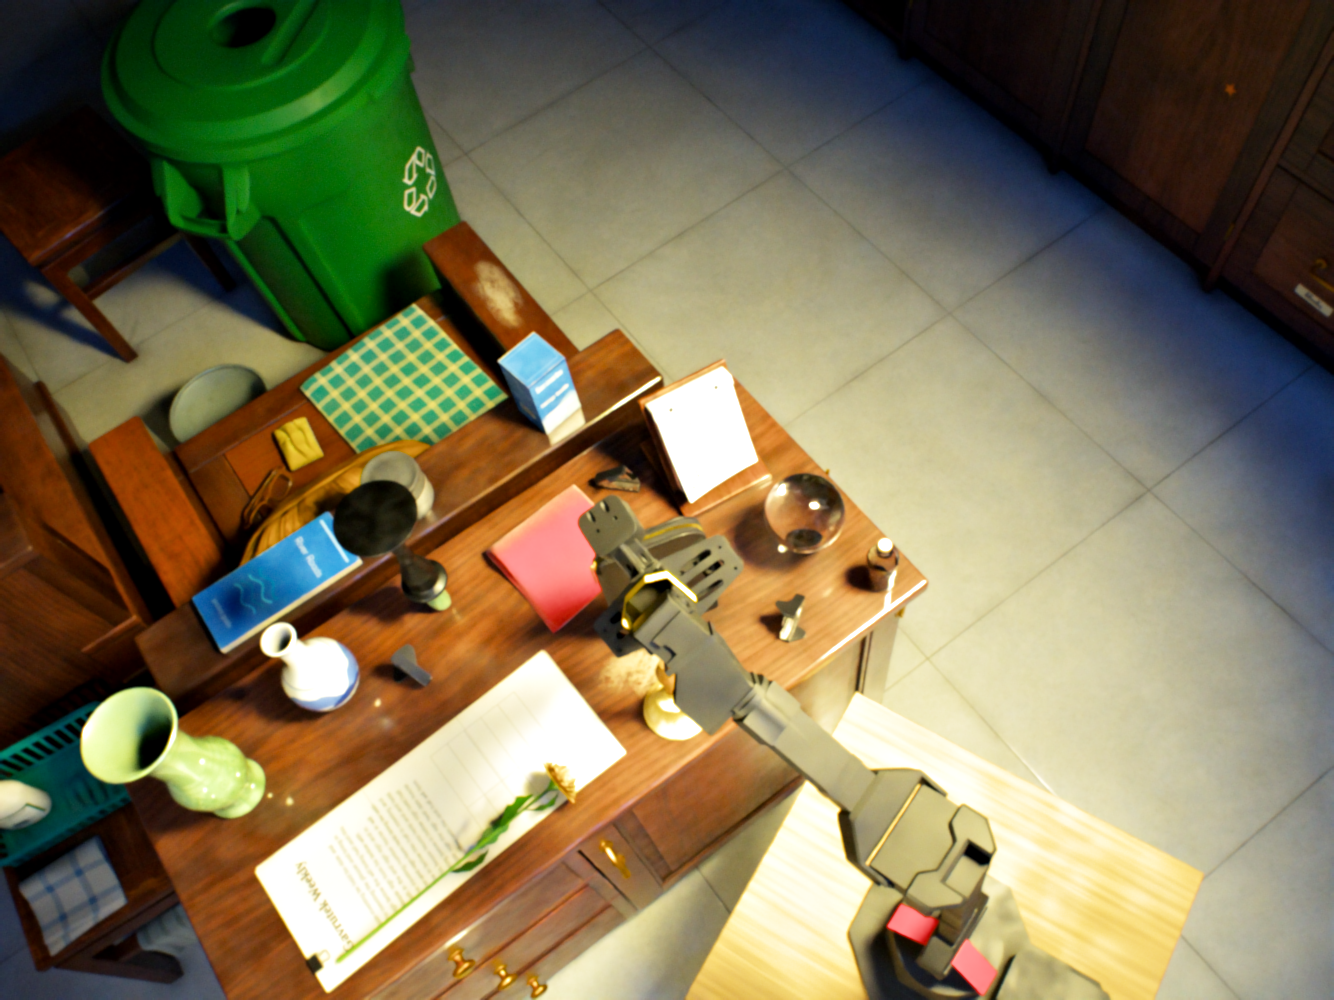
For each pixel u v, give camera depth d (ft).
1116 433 7.672
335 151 6.774
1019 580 7.250
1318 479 7.367
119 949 5.984
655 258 8.786
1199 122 7.280
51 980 6.691
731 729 4.309
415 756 4.371
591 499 4.828
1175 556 7.219
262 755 4.440
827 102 9.376
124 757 3.795
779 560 4.607
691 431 4.507
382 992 4.017
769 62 9.663
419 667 4.444
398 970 4.014
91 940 5.545
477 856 4.168
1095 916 4.345
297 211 7.031
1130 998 4.202
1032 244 8.484
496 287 6.652
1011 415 7.819
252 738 4.478
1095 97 7.904
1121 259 8.338
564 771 4.174
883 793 3.156
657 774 4.248
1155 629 7.010
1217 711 6.739
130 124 6.645
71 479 6.503
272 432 6.812
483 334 6.908
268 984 4.036
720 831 6.011
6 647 5.470
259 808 4.342
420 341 6.978
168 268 9.251
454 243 6.845
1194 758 6.626
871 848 3.125
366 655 4.595
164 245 8.380
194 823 4.340
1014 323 8.170
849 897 4.466
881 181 8.920
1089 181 8.615
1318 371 7.738
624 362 5.224
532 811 4.225
